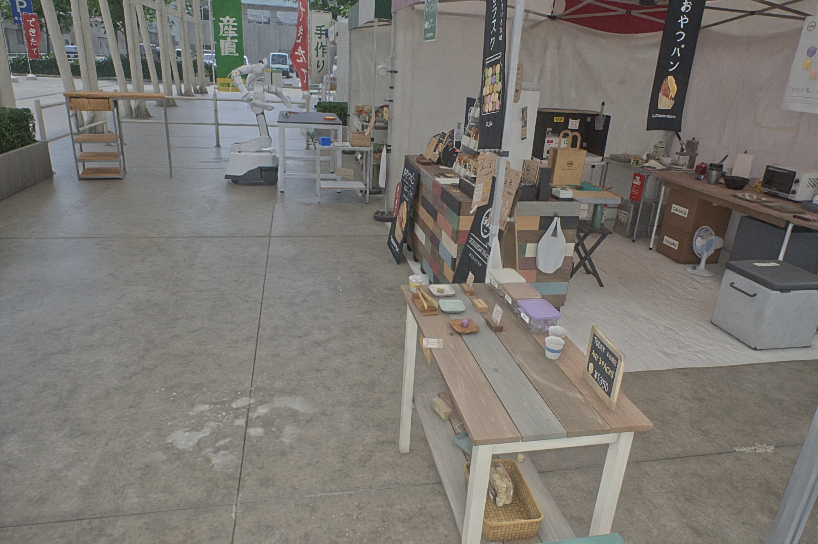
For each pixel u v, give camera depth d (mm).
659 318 3608
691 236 4638
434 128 5404
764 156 4710
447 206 3380
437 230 3628
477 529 1339
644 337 3328
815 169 4264
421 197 4069
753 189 4368
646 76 5580
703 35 5389
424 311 1793
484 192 2987
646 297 3945
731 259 4167
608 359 1335
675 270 4547
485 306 1829
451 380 1422
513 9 5162
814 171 3991
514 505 1632
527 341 1653
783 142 4535
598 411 1328
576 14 5272
